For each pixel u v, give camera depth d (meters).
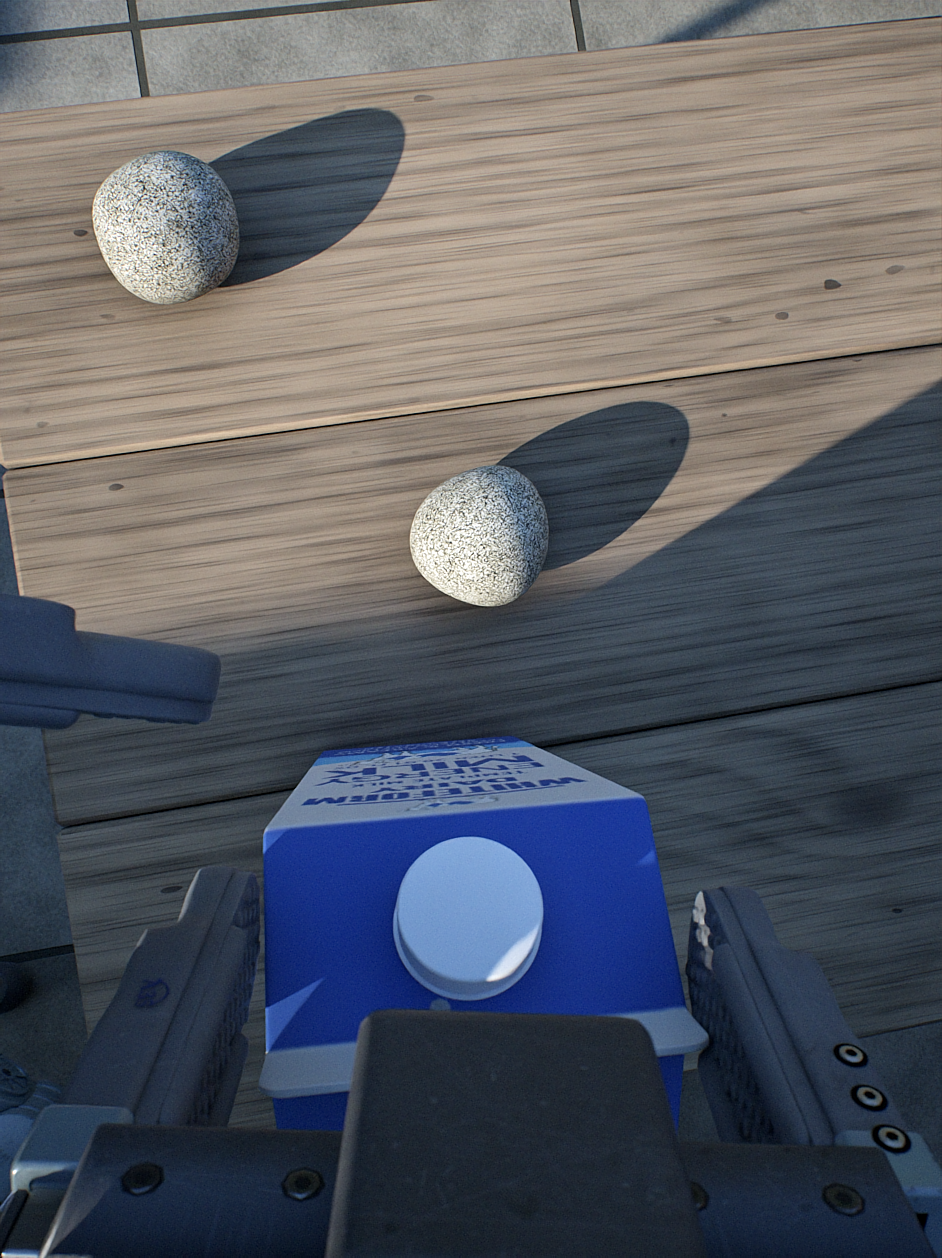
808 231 0.473
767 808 0.464
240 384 0.448
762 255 0.471
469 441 0.456
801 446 0.470
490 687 0.454
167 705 0.154
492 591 0.415
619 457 0.462
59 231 0.443
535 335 0.460
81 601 0.440
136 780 0.440
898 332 0.475
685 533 0.464
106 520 0.441
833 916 0.465
